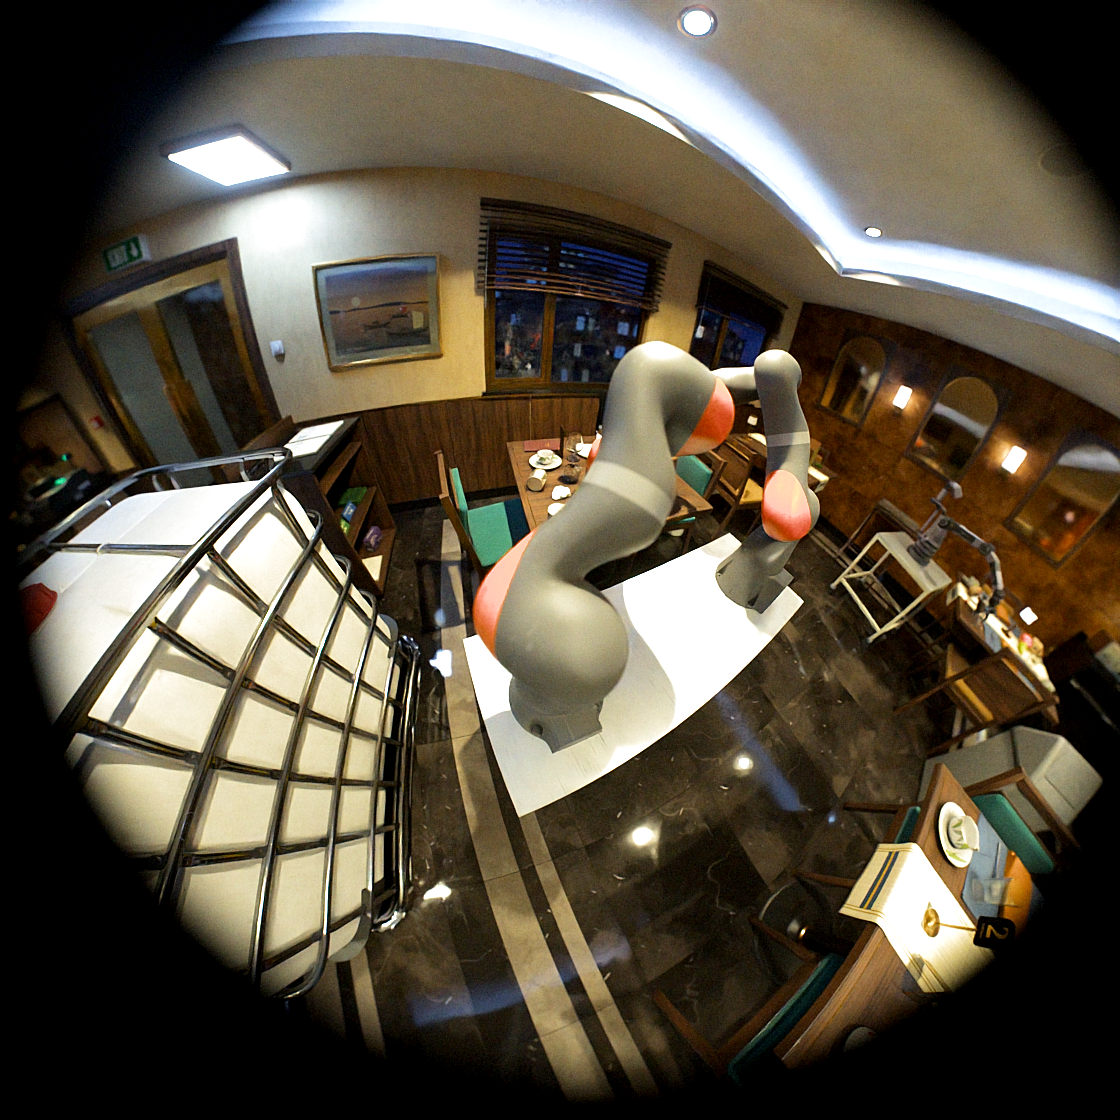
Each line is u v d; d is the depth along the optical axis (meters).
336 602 0.565
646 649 0.684
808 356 2.462
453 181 0.829
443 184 0.818
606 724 0.511
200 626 0.167
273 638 0.326
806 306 2.276
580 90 0.376
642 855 0.570
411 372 1.417
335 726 0.415
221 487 0.321
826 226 1.023
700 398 0.358
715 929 0.308
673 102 0.487
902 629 1.483
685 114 0.542
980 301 0.538
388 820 0.460
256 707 0.226
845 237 1.028
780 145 0.555
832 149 0.444
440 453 1.108
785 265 1.563
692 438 0.407
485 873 0.447
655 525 0.336
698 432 0.391
